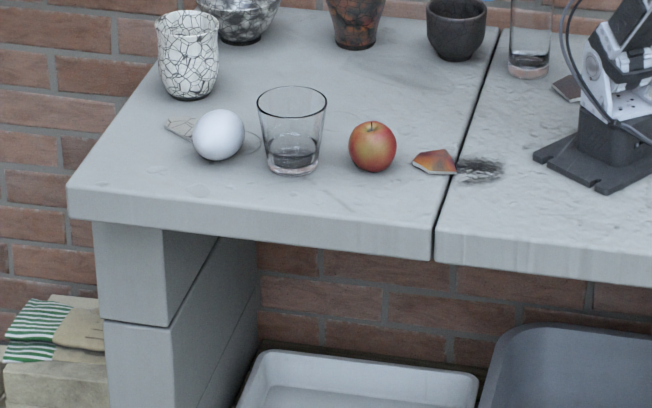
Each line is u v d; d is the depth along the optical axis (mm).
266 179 2109
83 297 2876
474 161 2150
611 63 2054
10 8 2693
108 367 2337
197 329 2416
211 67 2272
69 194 2105
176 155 2163
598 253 1975
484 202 2060
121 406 2367
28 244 2925
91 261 2909
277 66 2390
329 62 2401
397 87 2331
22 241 2925
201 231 2088
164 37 2241
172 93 2291
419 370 2655
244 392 2605
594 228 2007
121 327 2296
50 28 2694
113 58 2698
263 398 2683
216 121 2115
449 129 2224
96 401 2688
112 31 2674
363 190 2085
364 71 2375
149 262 2230
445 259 2027
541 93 2316
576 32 2493
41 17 2688
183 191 2083
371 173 2122
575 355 2605
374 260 2778
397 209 2045
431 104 2287
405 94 2313
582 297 2720
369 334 2853
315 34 2483
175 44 2238
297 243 2064
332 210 2043
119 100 2735
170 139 2201
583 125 2131
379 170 2113
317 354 2692
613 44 2045
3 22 2708
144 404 2356
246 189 2087
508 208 2048
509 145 2187
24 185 2860
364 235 2037
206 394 2512
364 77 2359
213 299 2485
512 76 2362
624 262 1973
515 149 2177
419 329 2828
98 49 2694
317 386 2706
